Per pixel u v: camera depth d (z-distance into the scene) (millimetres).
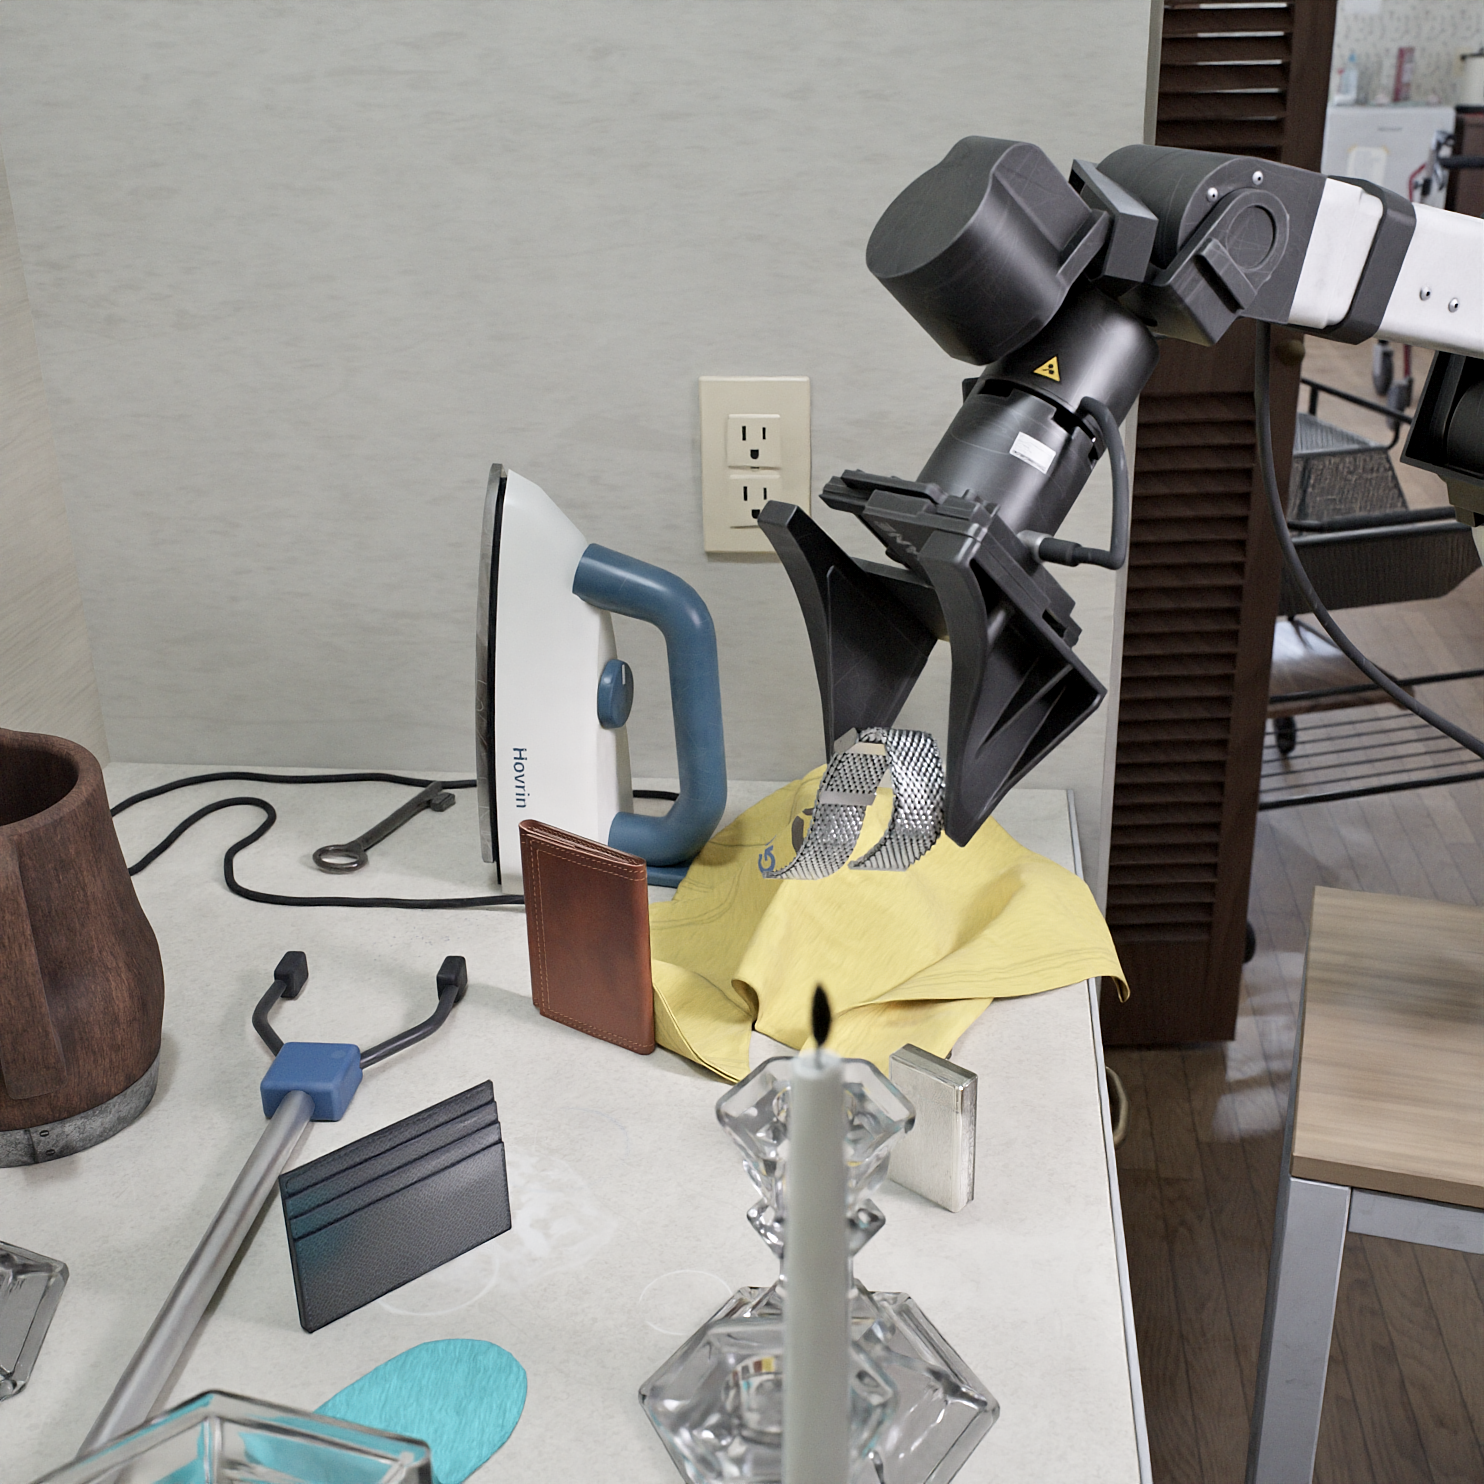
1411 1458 1831
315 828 1176
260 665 1243
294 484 1188
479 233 1108
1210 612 2280
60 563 1208
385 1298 758
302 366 1155
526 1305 752
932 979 948
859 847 986
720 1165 837
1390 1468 1820
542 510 1031
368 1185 738
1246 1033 2557
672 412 1139
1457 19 7282
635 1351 726
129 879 867
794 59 1047
